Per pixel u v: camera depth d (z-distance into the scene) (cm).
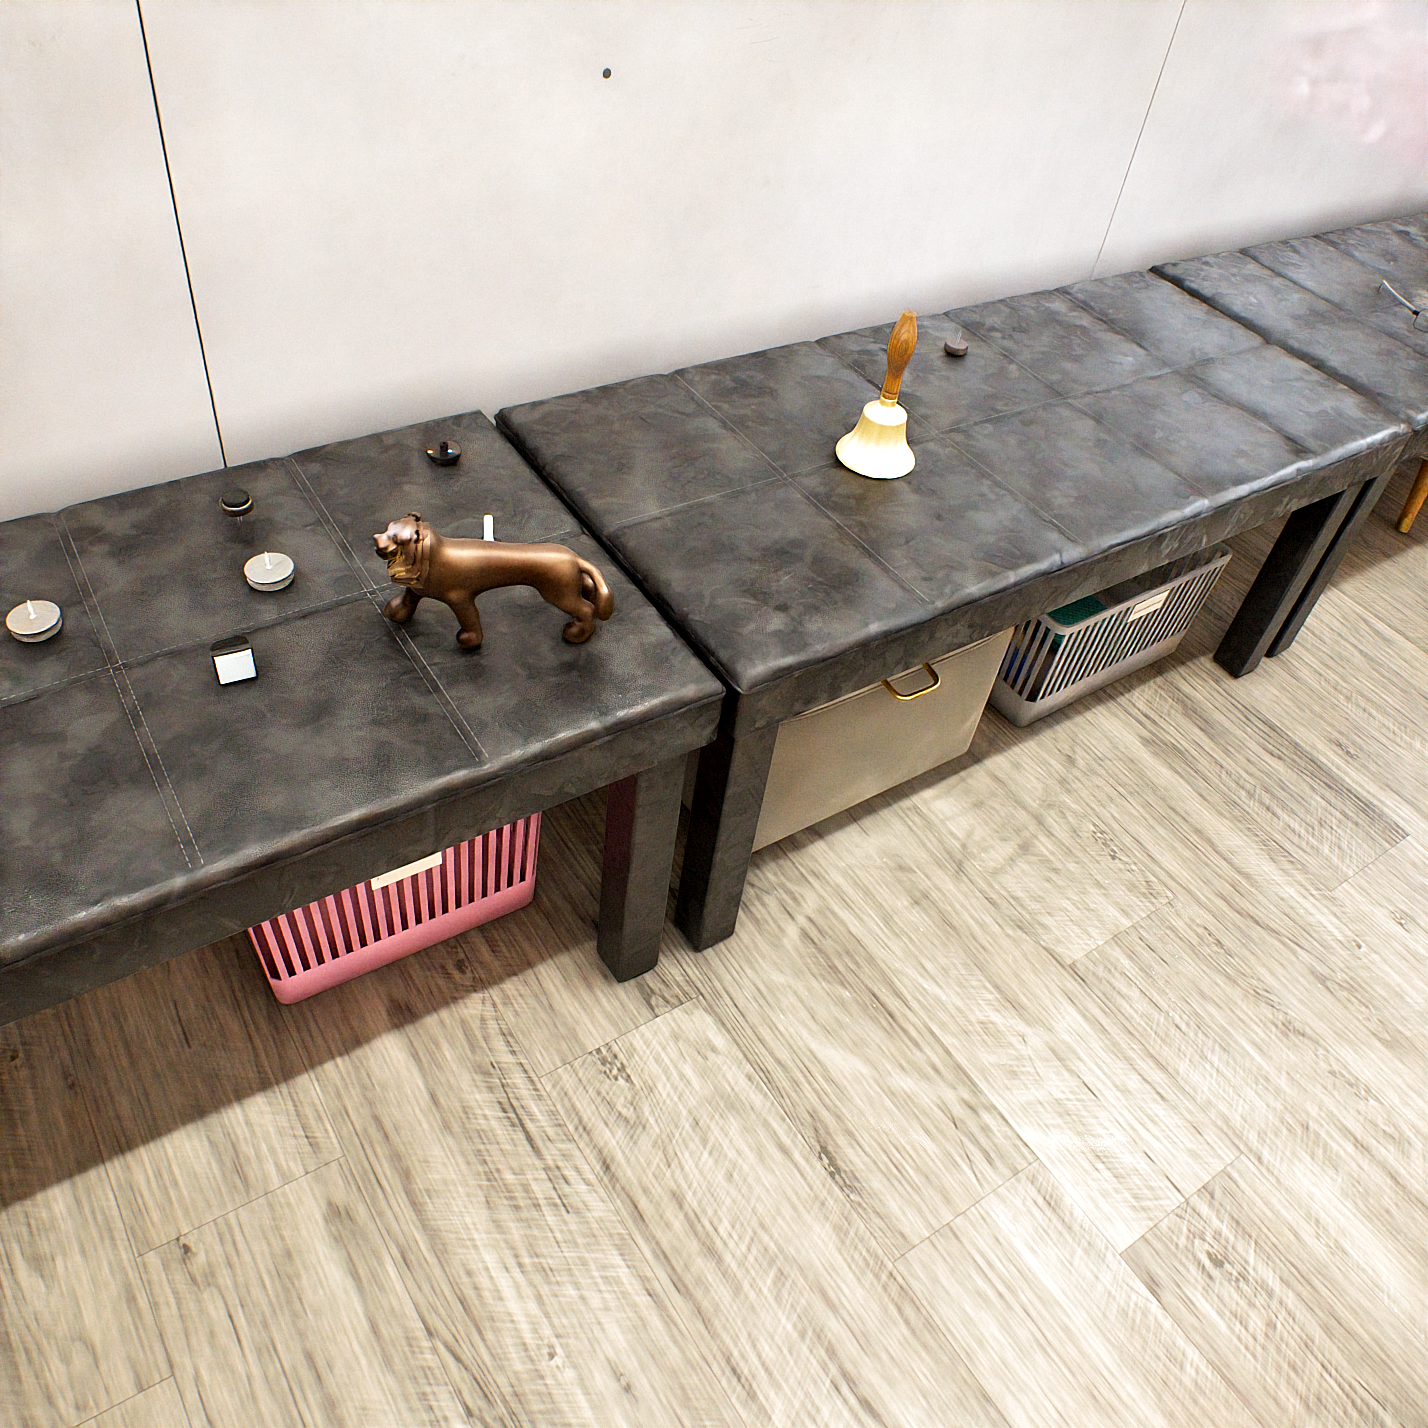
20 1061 107.1
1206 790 151.5
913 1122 113.8
